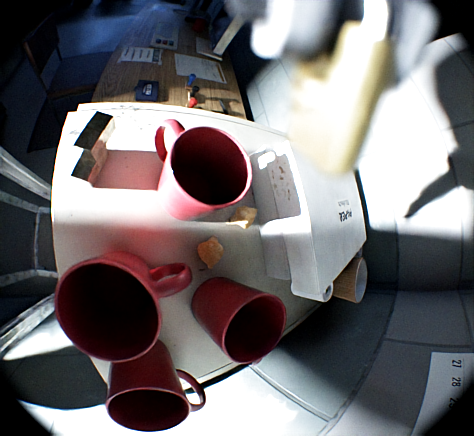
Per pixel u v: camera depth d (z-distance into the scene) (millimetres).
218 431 91
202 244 198
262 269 266
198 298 180
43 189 267
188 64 575
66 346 197
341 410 87
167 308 175
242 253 249
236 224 251
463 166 134
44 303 231
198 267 208
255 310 197
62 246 116
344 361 179
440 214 209
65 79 378
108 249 150
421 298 219
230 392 169
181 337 175
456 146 140
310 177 210
